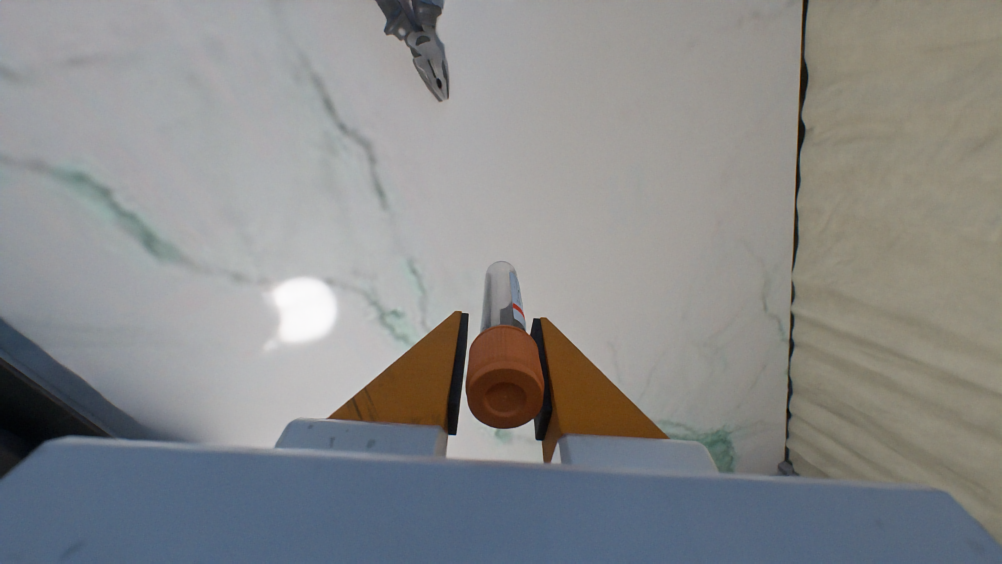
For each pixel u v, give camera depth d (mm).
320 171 388
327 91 366
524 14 403
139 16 302
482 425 601
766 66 542
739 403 863
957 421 622
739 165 594
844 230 632
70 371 374
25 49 287
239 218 378
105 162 327
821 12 518
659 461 60
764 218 661
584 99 462
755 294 733
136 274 364
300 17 338
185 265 376
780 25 525
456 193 448
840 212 618
